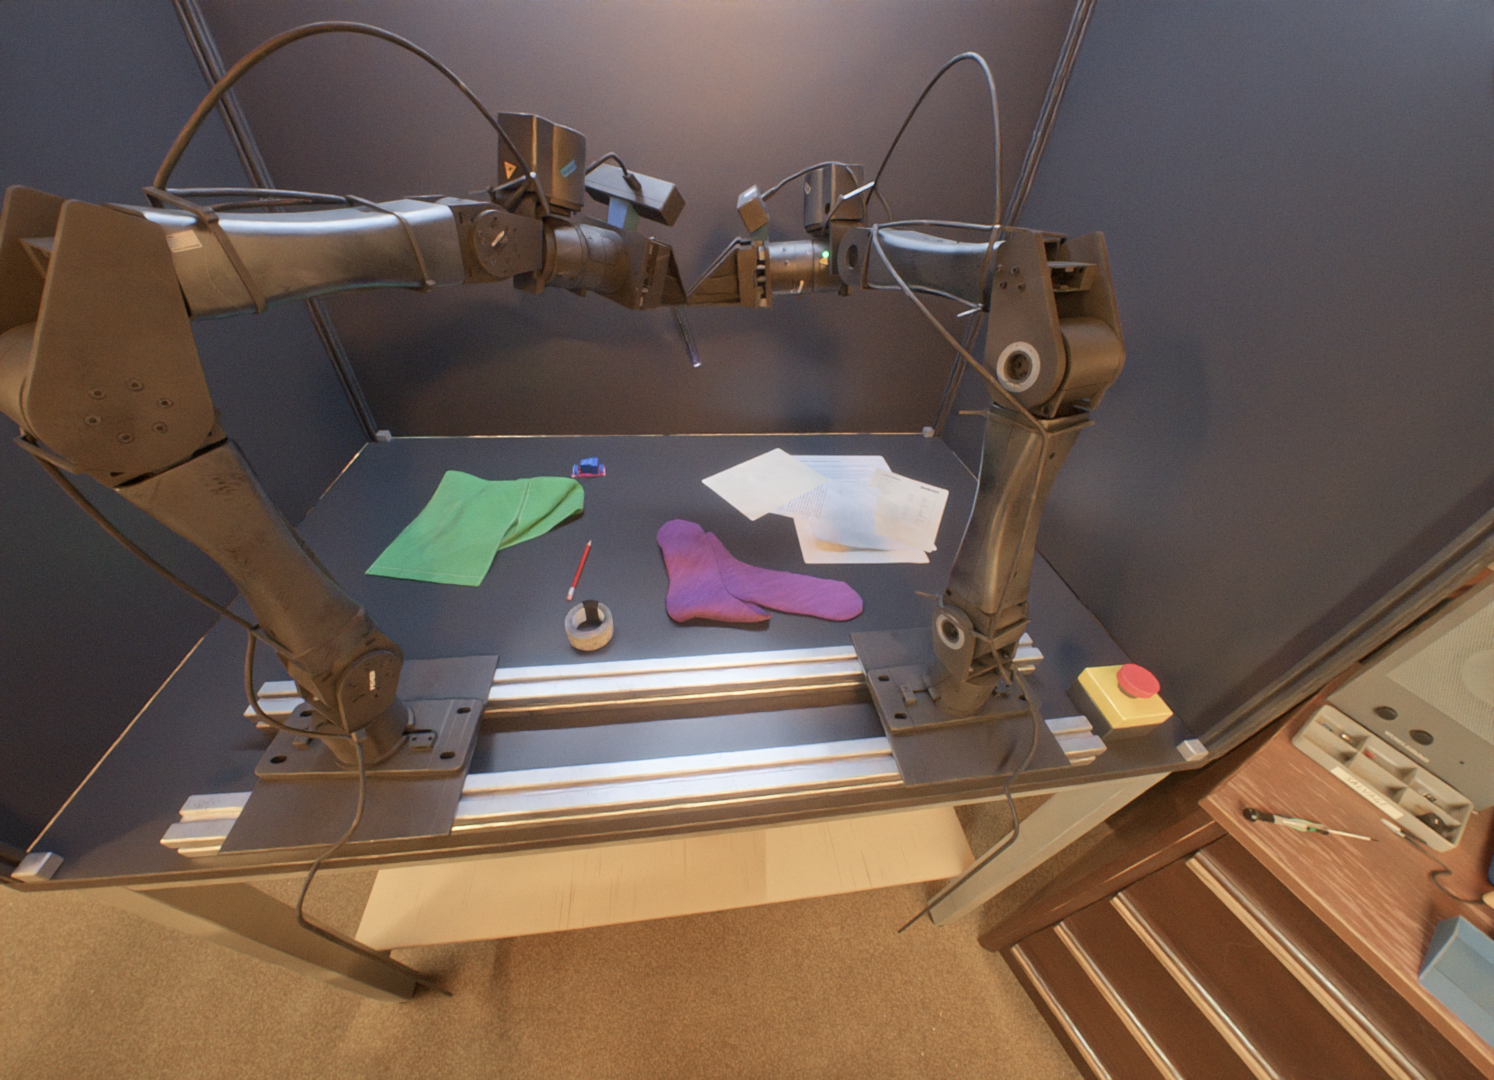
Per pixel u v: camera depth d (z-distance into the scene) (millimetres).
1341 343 449
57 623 465
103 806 465
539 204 437
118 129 528
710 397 1037
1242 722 524
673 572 748
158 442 253
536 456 986
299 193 316
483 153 737
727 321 941
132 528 538
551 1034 953
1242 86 518
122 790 477
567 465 968
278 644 377
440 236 353
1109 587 711
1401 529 413
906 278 468
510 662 621
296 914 380
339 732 430
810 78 726
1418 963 479
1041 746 525
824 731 574
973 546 461
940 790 529
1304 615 484
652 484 935
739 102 735
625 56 688
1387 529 422
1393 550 418
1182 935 695
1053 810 752
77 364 219
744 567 767
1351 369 443
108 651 509
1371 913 513
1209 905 653
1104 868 768
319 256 293
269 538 319
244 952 637
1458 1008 449
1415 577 392
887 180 822
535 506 826
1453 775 617
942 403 1104
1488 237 357
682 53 693
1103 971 828
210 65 627
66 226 204
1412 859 557
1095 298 373
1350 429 445
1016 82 756
